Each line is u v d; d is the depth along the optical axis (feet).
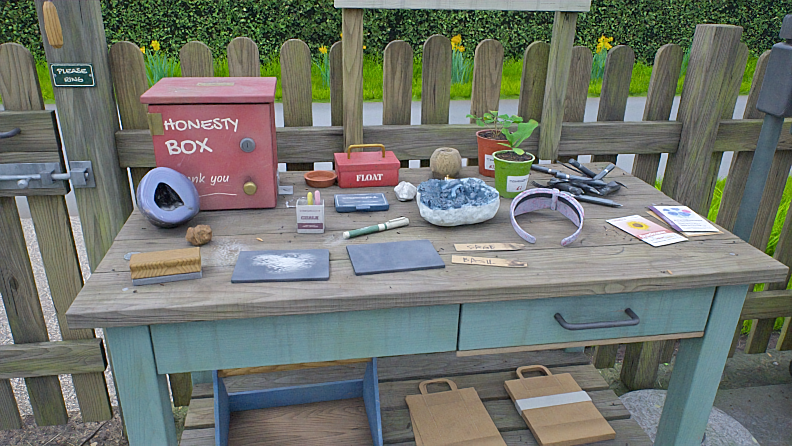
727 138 5.268
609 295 3.196
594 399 4.720
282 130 4.588
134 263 2.795
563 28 4.510
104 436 5.398
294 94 4.614
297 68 4.539
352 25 4.248
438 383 4.862
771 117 4.137
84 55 4.030
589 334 3.282
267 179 3.691
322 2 24.248
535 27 26.388
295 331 2.968
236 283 2.873
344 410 4.498
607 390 4.827
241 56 4.437
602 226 3.642
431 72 4.722
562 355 5.263
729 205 5.719
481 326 3.138
